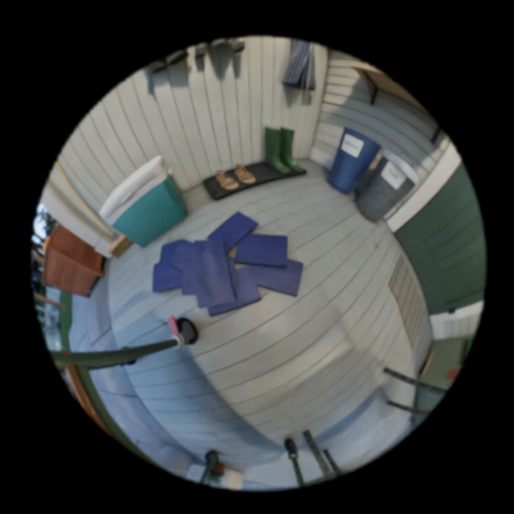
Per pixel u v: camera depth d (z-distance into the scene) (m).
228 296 0.354
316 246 0.467
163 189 0.331
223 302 0.345
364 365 0.260
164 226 0.480
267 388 0.267
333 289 0.399
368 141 0.230
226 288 0.362
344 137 0.322
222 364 0.304
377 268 0.426
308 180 0.672
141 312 0.353
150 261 0.448
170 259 0.418
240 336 0.347
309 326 0.354
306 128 0.532
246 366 0.304
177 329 0.251
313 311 0.373
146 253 0.466
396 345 0.257
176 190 0.439
